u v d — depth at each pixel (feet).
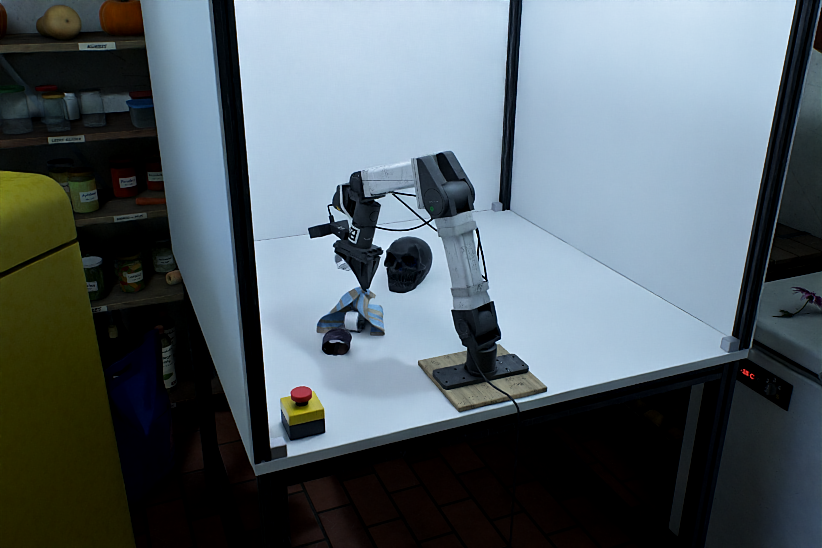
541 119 7.914
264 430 4.381
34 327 4.959
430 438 4.968
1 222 4.639
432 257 6.873
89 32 8.707
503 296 6.605
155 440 8.588
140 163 9.577
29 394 4.984
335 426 4.801
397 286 6.653
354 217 5.760
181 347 10.676
